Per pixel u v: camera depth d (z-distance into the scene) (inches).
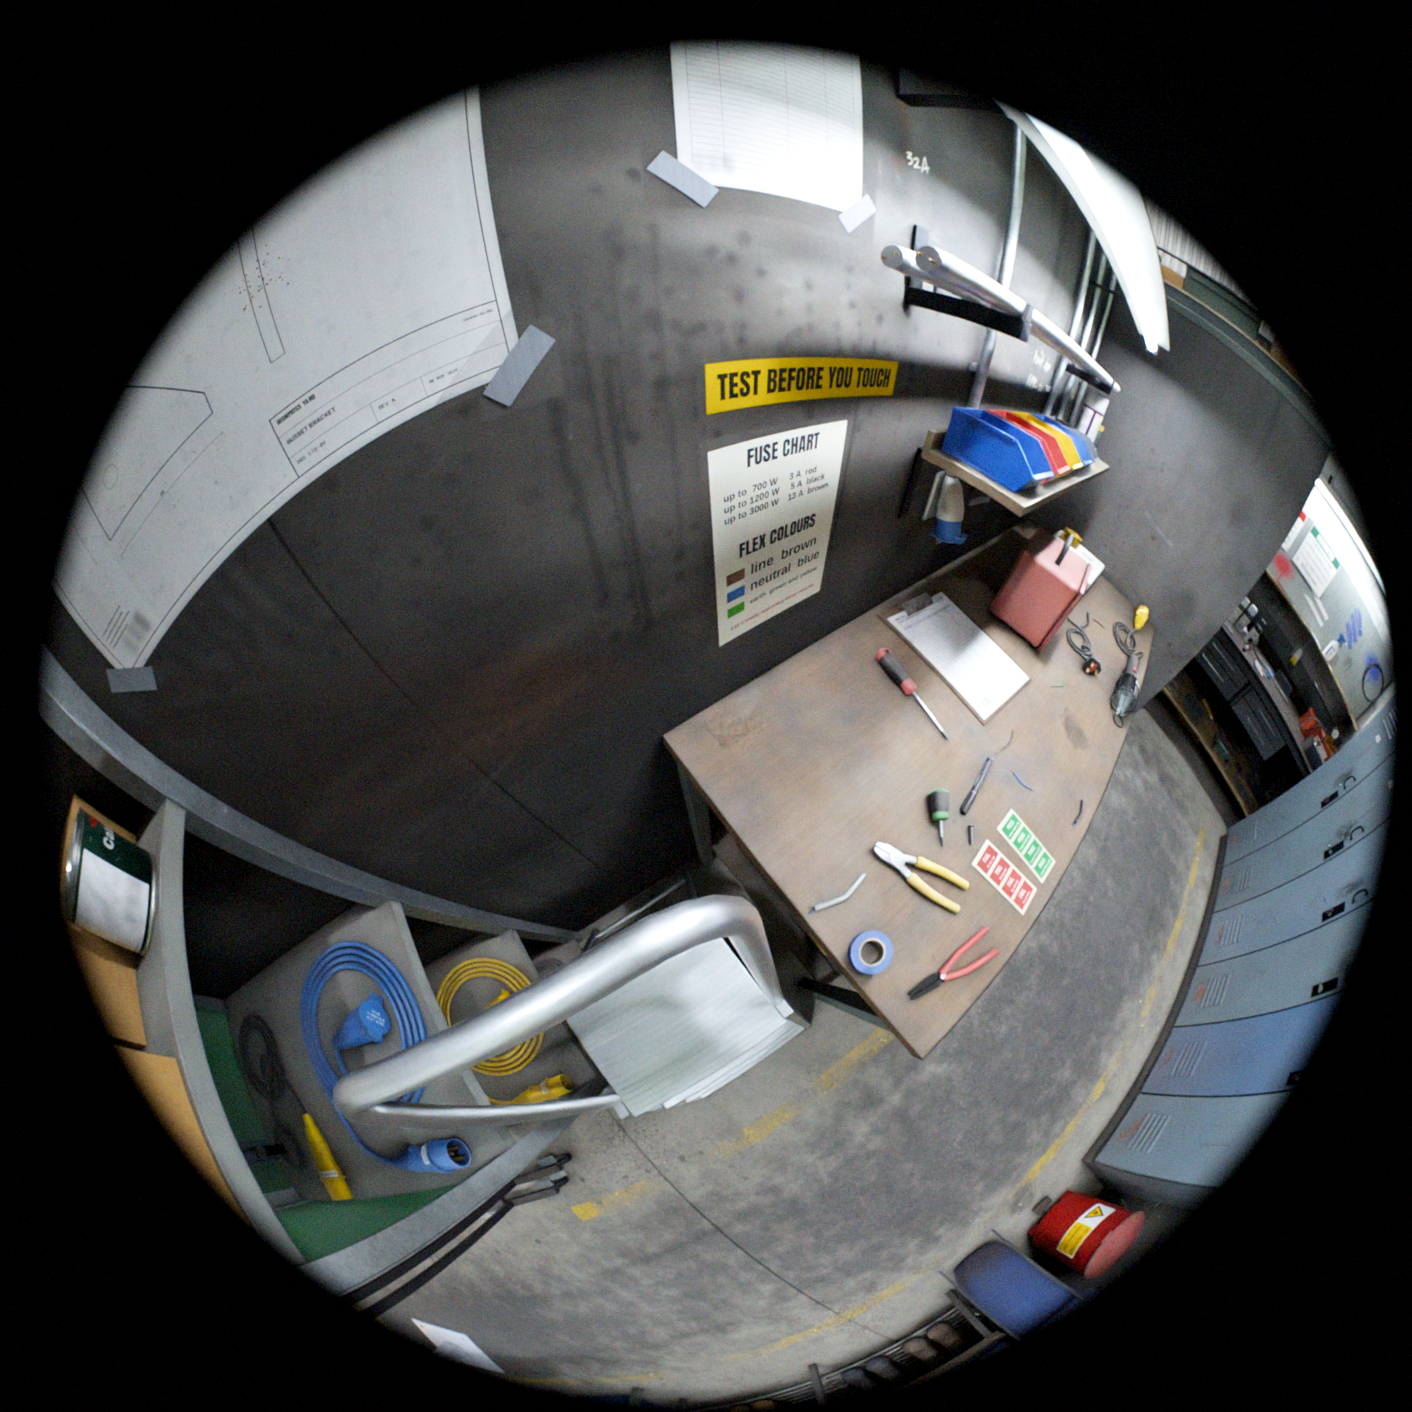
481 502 9.98
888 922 20.32
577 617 15.84
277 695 8.48
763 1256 23.66
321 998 13.59
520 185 2.84
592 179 3.47
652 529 14.94
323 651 9.14
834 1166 32.50
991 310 8.17
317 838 12.96
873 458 18.87
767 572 21.13
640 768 28.56
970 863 21.72
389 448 6.88
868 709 27.66
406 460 7.47
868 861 22.25
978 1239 18.60
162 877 3.57
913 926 20.08
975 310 8.70
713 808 25.12
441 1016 15.25
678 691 24.48
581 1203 28.65
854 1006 25.11
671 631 20.25
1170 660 34.10
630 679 20.89
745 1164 33.62
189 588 4.12
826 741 26.41
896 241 7.82
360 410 5.52
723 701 28.13
